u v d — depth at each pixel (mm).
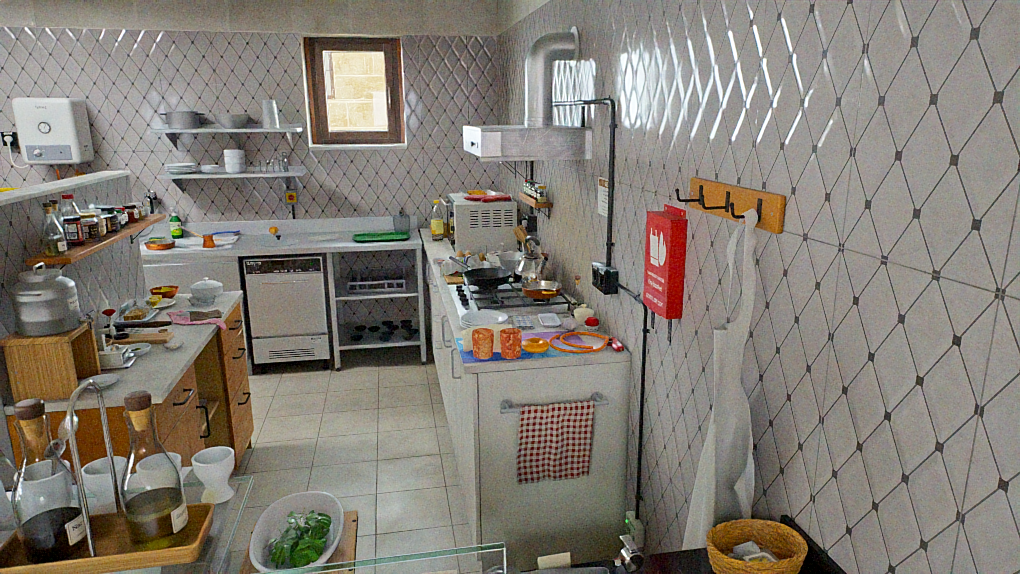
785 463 1546
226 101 4798
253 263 4525
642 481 2472
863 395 1276
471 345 2563
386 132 5245
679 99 1991
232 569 2743
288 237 4914
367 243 4672
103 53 4589
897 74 1151
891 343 1197
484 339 2444
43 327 2149
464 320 2795
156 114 4737
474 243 4153
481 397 2445
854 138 1263
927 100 1091
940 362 1093
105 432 783
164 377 2375
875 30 1197
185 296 3423
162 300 3297
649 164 2243
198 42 4676
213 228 4976
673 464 2181
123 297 3138
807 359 1442
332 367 4897
